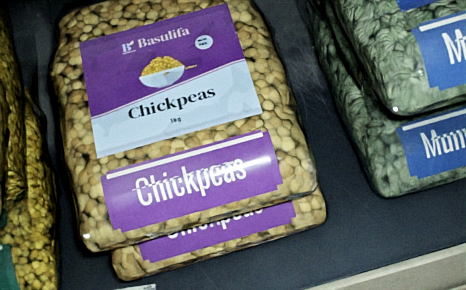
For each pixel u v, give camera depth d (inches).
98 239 16.37
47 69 23.51
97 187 16.34
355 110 18.98
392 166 18.17
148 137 16.80
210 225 17.82
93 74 18.04
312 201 18.12
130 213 16.17
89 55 18.39
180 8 18.86
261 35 18.14
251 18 18.47
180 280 18.99
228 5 18.68
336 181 19.93
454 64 14.54
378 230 18.99
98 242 16.39
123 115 17.23
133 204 16.14
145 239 16.71
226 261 19.10
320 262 18.73
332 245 18.94
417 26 14.79
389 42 14.83
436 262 18.27
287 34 22.95
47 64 23.63
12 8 25.23
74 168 16.81
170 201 16.18
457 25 14.63
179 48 18.10
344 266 18.59
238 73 17.45
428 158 18.01
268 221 17.92
